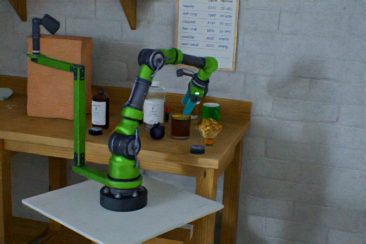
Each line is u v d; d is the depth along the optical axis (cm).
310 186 280.8
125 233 188.1
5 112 275.7
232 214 286.5
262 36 270.7
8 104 290.7
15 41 309.5
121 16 288.7
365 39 257.9
